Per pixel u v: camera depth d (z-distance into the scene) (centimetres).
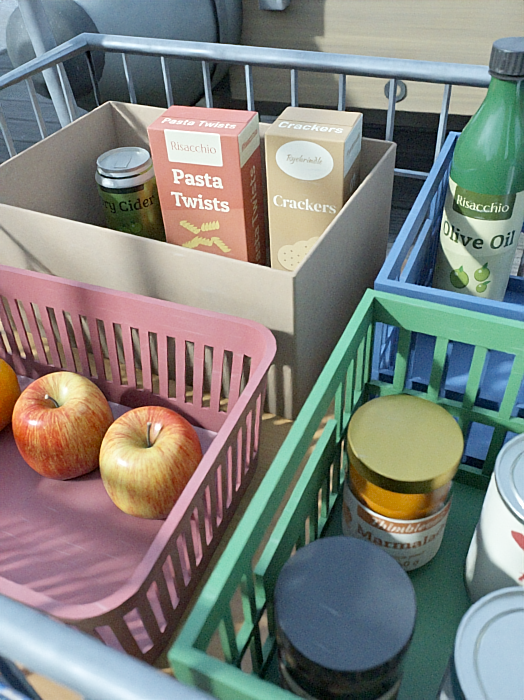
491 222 49.8
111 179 64.2
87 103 103.0
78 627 31.2
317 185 54.0
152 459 41.9
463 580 41.0
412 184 157.4
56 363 55.0
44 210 65.0
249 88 64.8
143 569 30.4
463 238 51.7
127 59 68.9
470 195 49.2
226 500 42.5
